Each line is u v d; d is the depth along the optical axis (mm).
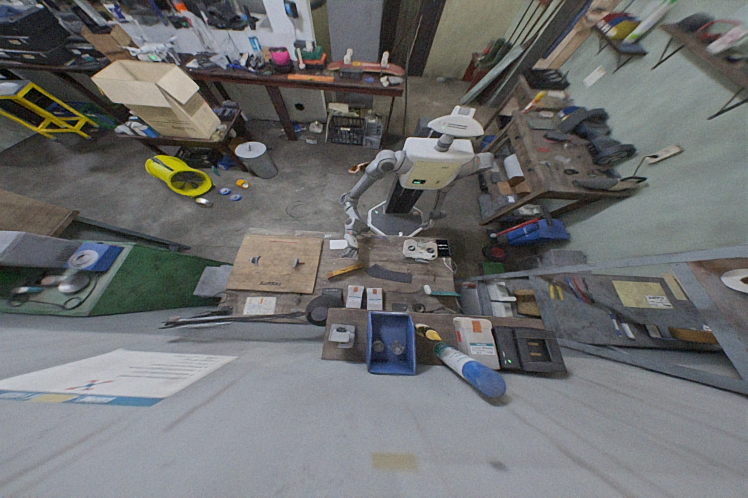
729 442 249
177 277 1175
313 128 2547
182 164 1901
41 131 2224
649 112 1248
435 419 263
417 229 1725
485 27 2709
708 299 434
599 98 1531
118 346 479
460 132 697
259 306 916
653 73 1247
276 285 945
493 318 514
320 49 1756
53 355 405
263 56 1837
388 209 1695
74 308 798
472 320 468
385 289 968
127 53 1690
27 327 604
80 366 362
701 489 182
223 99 2373
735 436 261
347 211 1131
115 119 2413
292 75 1747
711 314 429
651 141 1226
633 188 1239
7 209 869
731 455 226
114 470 170
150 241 1528
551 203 1837
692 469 204
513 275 973
